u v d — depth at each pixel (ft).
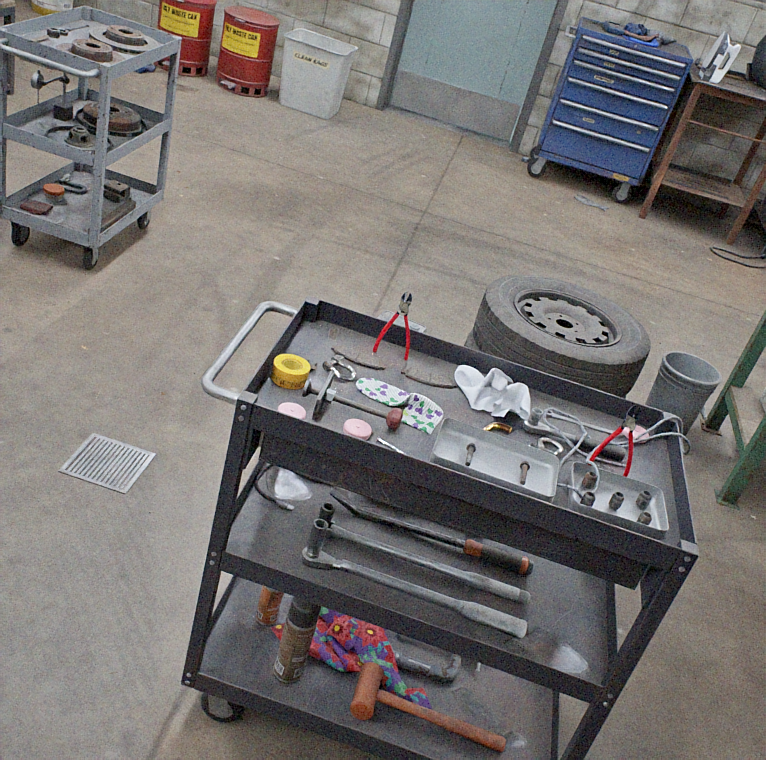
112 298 11.031
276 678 6.374
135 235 12.586
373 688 6.316
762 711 7.938
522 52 20.122
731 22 18.575
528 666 5.406
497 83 20.536
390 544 6.147
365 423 5.230
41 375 9.406
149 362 10.077
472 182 18.163
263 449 5.205
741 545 9.913
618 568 5.056
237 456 5.136
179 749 6.275
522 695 6.793
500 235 16.066
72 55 9.921
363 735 6.012
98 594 7.210
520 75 20.353
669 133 19.799
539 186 18.993
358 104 20.842
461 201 17.067
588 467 5.313
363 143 18.549
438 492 5.079
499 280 11.131
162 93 17.986
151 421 9.202
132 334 10.469
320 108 19.137
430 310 12.890
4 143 10.655
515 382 6.132
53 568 7.324
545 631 5.823
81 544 7.603
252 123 17.856
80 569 7.379
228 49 18.816
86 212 11.751
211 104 18.192
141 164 14.742
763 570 9.634
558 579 6.274
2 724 6.136
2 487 7.941
